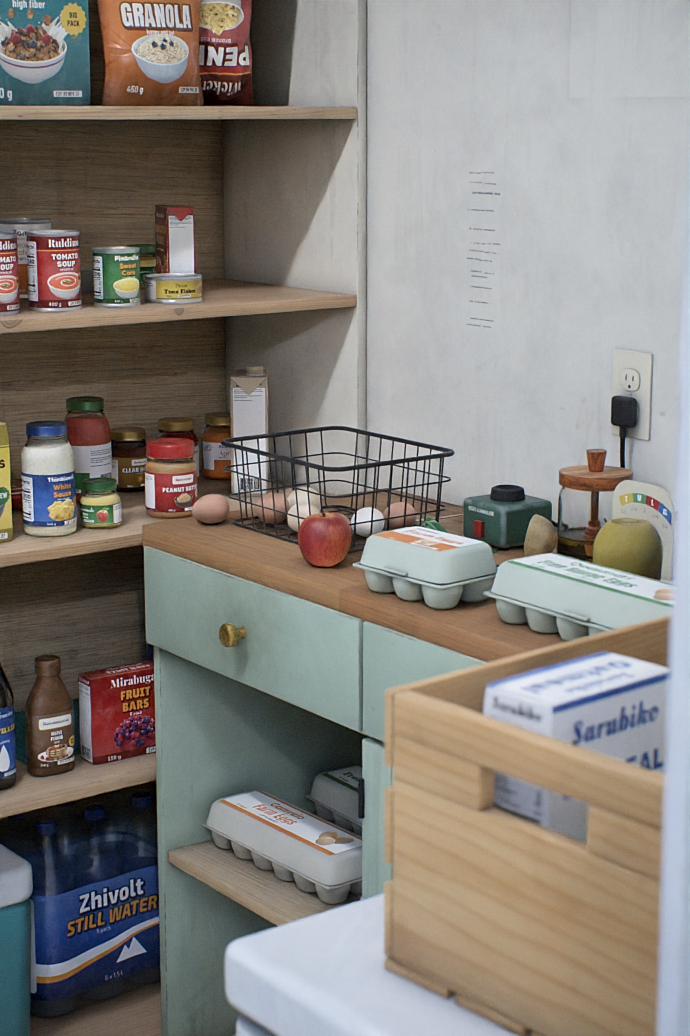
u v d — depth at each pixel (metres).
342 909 1.552
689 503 0.885
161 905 2.817
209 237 3.183
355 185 2.895
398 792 1.402
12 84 2.581
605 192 2.503
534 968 1.318
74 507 2.754
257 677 2.492
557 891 1.290
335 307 2.906
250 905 2.627
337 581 2.365
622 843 1.238
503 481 2.739
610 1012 1.268
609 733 1.396
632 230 2.473
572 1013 1.295
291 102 2.999
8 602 3.068
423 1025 1.356
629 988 1.252
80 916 3.019
